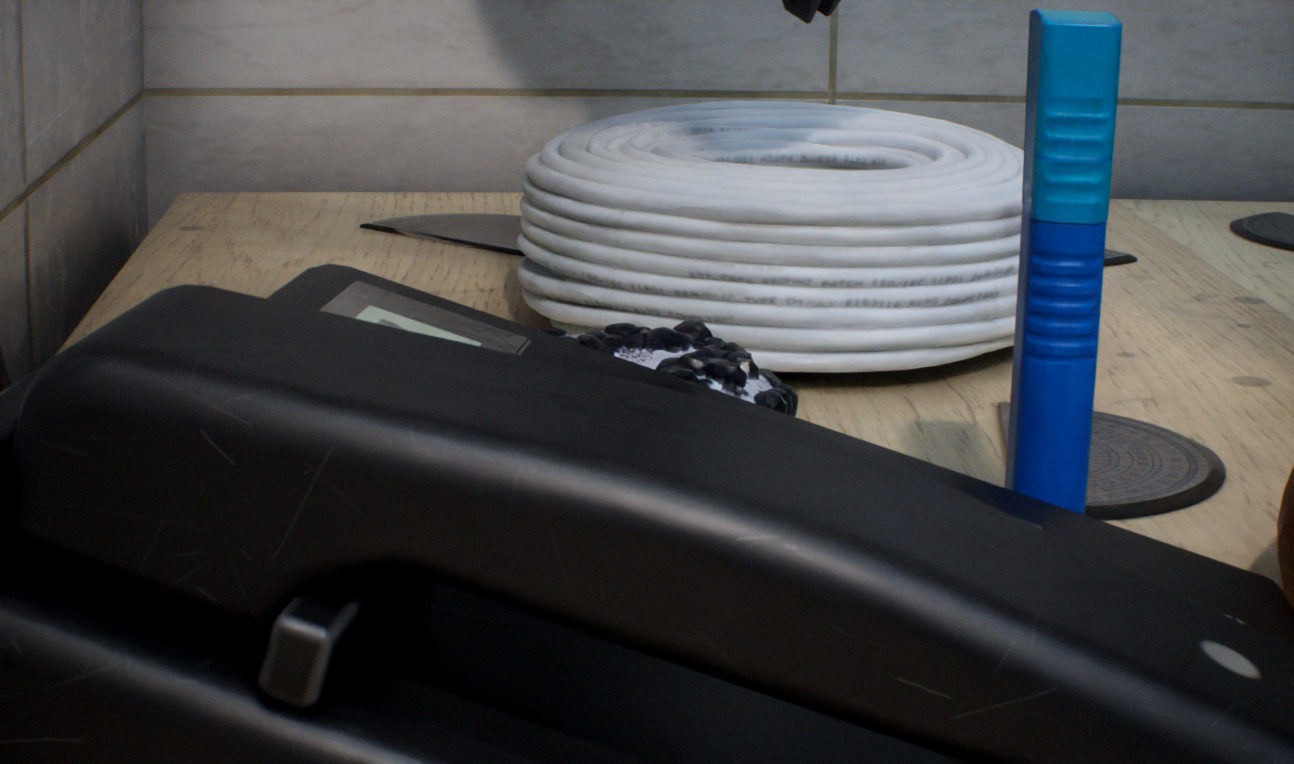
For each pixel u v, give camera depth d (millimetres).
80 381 253
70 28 744
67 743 253
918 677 245
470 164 925
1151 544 413
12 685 252
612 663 290
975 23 923
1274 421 596
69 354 256
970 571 253
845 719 250
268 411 251
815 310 611
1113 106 420
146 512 254
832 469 269
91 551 257
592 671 286
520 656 284
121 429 252
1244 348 677
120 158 851
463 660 278
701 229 613
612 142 693
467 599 296
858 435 576
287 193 904
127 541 255
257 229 829
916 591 245
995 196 634
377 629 278
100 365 253
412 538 250
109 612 260
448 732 258
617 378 282
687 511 246
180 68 906
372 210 869
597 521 247
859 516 256
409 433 250
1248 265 801
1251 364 657
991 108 933
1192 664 255
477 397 263
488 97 918
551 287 650
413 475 249
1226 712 247
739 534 246
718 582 246
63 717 252
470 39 911
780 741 283
